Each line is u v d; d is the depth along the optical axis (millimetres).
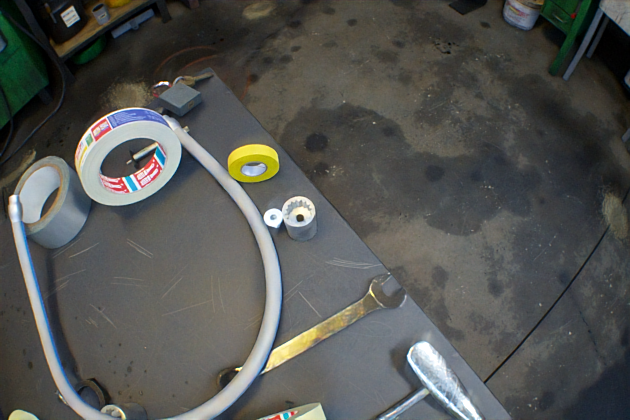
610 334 1094
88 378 316
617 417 933
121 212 390
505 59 1660
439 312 1194
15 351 325
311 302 341
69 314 344
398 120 1517
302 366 318
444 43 1710
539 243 1267
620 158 1403
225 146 417
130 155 410
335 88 1605
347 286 345
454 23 1779
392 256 1282
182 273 358
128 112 311
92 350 328
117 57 1819
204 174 403
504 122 1496
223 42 1783
